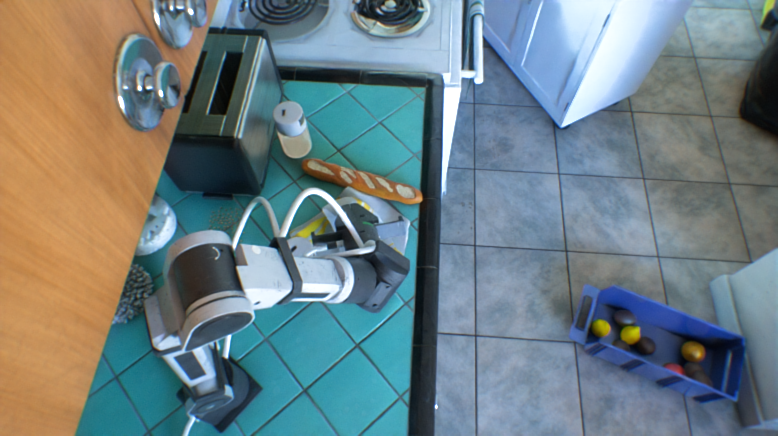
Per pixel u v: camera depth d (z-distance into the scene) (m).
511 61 2.229
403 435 0.801
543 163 2.123
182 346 0.492
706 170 2.107
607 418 1.664
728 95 2.292
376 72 1.142
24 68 0.336
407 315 0.890
